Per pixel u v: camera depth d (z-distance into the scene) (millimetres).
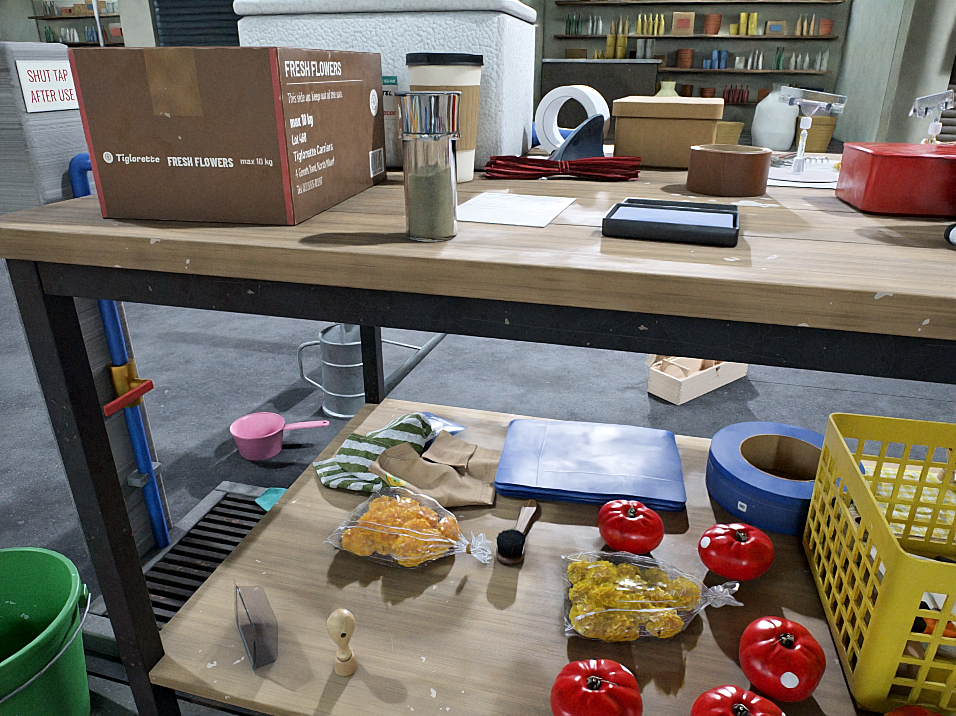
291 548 1069
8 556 998
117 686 1054
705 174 748
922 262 496
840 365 476
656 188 793
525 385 2076
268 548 1069
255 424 1750
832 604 907
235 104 562
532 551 1066
